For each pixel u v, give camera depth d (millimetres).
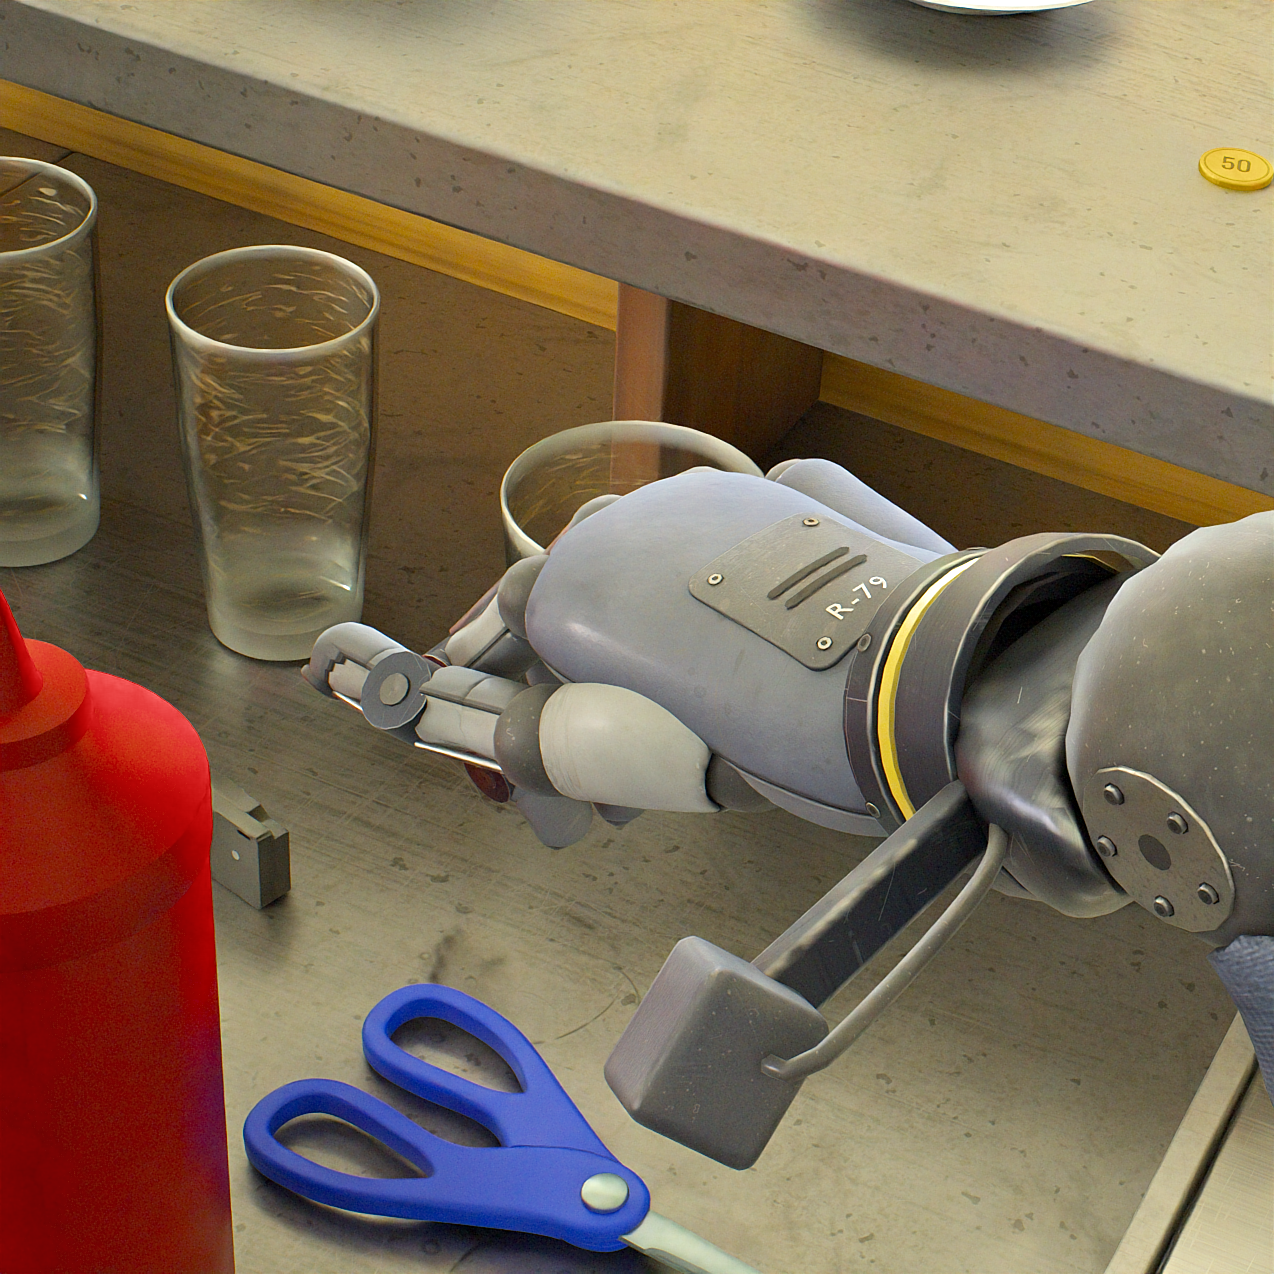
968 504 1053
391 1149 769
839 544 550
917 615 504
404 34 905
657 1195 770
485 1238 750
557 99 886
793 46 939
